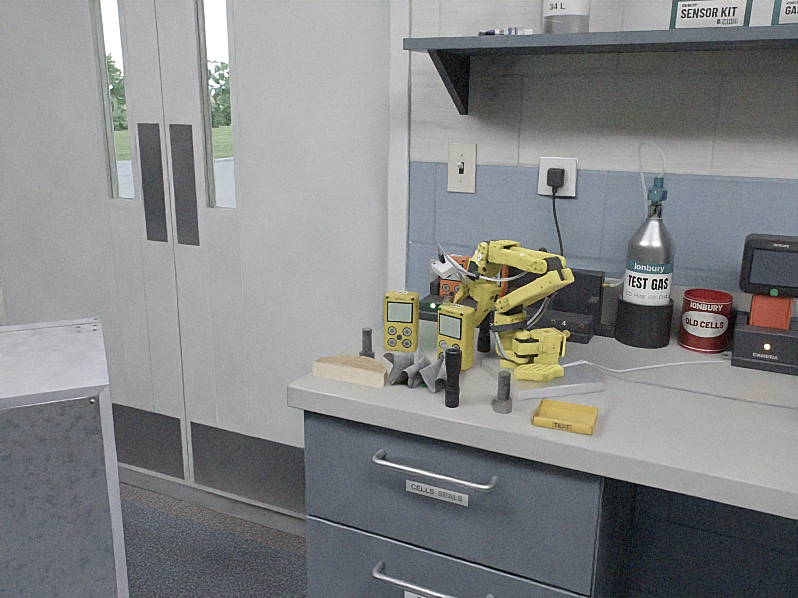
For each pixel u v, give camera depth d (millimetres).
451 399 1161
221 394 2424
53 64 2399
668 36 1249
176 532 2336
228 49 2094
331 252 2108
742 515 1623
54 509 1328
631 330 1466
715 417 1146
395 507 1232
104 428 1329
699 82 1459
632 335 1466
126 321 2535
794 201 1437
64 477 1321
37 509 1316
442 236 1776
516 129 1638
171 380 2509
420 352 1282
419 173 1764
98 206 2464
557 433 1081
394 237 1820
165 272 2404
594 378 1250
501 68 1620
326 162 2045
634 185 1557
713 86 1450
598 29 1517
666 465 995
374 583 1291
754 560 1636
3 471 1276
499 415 1140
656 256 1420
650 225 1433
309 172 2077
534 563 1141
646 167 1538
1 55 2490
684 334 1458
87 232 2515
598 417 1138
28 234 2644
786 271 1319
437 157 1734
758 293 1354
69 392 1288
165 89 2228
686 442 1060
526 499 1120
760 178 1454
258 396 2356
